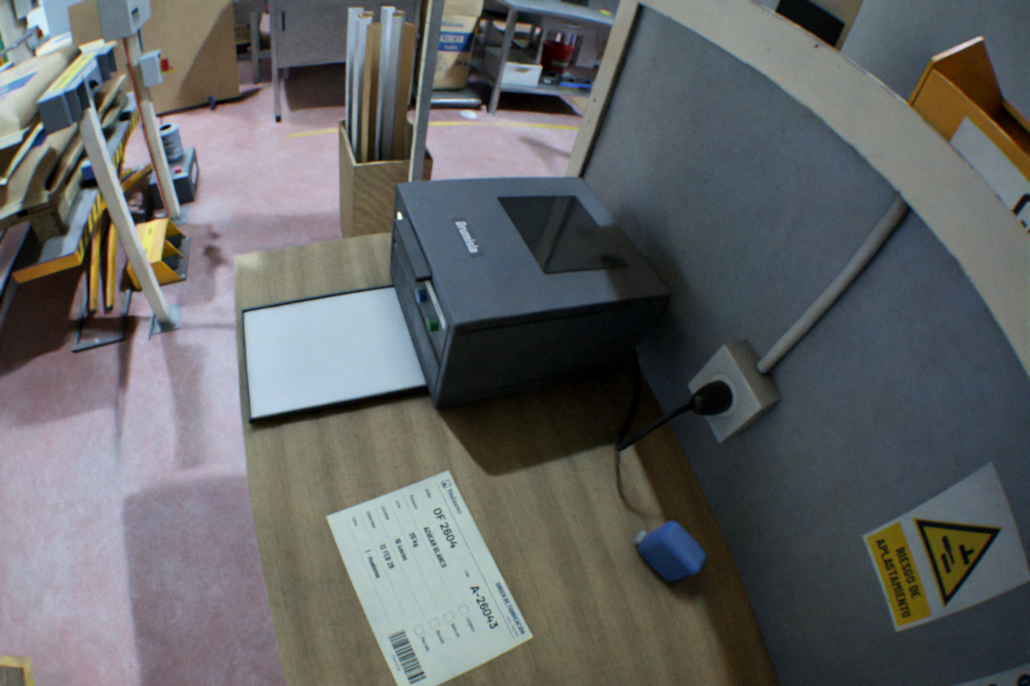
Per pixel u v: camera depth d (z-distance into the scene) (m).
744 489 0.489
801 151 0.325
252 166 2.287
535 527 0.502
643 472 0.555
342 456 0.522
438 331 0.487
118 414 1.408
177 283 1.766
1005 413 0.164
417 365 0.591
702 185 0.470
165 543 1.205
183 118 2.606
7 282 1.654
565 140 2.869
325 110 2.735
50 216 1.115
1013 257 0.076
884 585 0.283
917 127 0.106
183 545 1.214
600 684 0.406
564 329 0.495
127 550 1.166
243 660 1.063
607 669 0.416
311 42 2.213
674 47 0.431
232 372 1.567
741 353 0.444
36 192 1.024
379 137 1.656
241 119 2.607
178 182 1.945
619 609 0.455
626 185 0.605
